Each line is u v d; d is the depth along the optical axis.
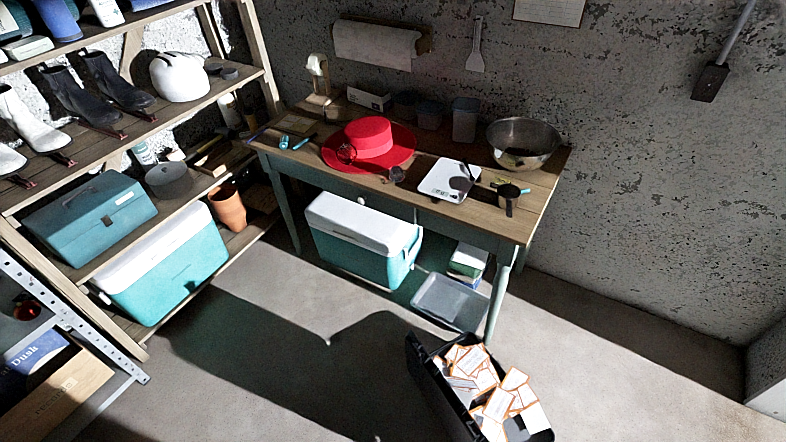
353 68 1.855
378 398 1.637
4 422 1.356
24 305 1.262
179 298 1.870
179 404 1.660
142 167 1.820
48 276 1.340
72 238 1.421
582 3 1.206
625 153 1.438
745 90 1.145
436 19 1.496
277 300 2.014
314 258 2.204
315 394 1.662
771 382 1.434
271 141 1.661
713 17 1.089
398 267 1.903
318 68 1.771
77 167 1.328
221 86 1.724
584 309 1.890
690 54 1.162
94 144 1.429
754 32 1.066
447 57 1.566
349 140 1.501
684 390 1.601
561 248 1.886
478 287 2.011
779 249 1.373
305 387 1.685
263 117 2.424
